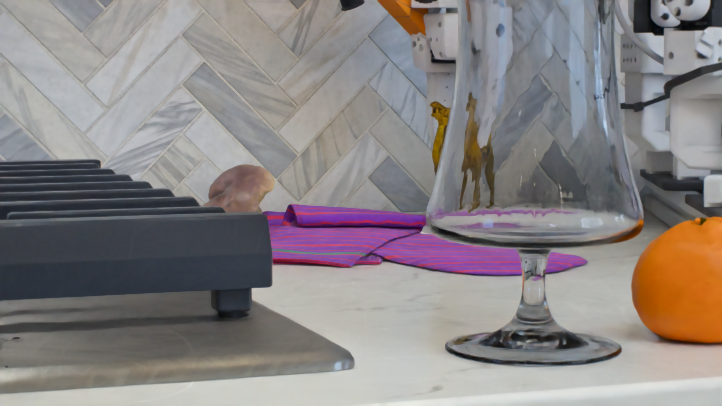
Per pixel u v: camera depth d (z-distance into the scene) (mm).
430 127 1151
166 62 1172
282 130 1206
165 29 1170
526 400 575
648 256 674
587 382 594
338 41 1215
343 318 742
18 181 915
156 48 1169
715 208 900
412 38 1135
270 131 1203
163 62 1171
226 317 692
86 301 742
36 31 1139
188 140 1184
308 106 1211
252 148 1199
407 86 1237
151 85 1170
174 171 1181
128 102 1165
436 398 566
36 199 810
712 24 931
